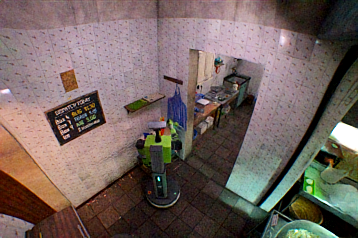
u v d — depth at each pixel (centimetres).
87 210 201.8
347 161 177.0
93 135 192.3
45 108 131.4
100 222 189.5
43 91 124.4
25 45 100.1
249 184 212.1
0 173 117.1
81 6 119.6
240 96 460.2
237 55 150.0
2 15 88.8
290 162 154.4
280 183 174.0
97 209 206.1
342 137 216.6
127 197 230.2
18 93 107.6
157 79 246.6
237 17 131.4
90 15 130.6
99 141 203.2
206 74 303.5
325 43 92.4
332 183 159.1
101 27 145.9
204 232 188.1
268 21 114.6
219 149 328.8
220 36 152.5
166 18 186.1
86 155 193.0
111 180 248.3
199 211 215.8
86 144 187.8
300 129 134.5
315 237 96.5
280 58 122.7
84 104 166.4
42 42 108.0
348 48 85.7
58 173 164.7
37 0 96.2
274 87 138.1
